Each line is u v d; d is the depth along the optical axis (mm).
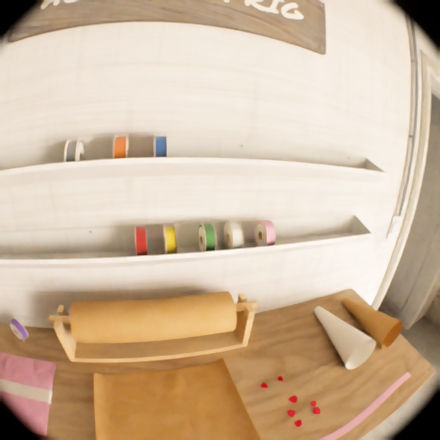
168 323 604
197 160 513
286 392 567
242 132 632
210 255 609
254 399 550
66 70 442
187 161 508
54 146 501
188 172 546
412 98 752
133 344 683
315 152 709
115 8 396
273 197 731
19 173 405
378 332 673
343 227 862
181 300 654
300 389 572
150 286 729
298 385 587
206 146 616
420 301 1654
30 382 445
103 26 423
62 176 461
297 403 527
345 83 650
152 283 727
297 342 753
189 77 541
